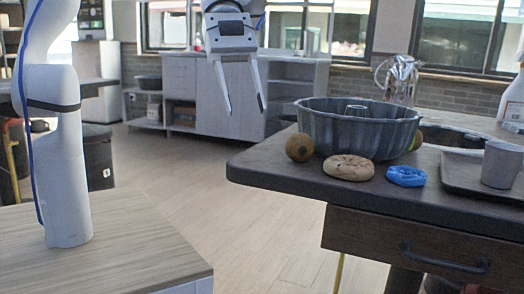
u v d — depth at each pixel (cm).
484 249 53.5
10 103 161.7
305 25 340.5
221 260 172.9
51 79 57.4
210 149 346.2
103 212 84.0
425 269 58.7
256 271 165.6
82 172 67.4
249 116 328.5
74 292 56.9
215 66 59.7
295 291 152.9
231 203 233.7
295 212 224.8
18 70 56.5
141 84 372.8
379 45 314.1
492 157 60.3
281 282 158.6
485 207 54.4
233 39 59.7
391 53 311.7
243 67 314.7
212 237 192.7
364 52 330.6
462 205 54.8
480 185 62.8
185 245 72.1
